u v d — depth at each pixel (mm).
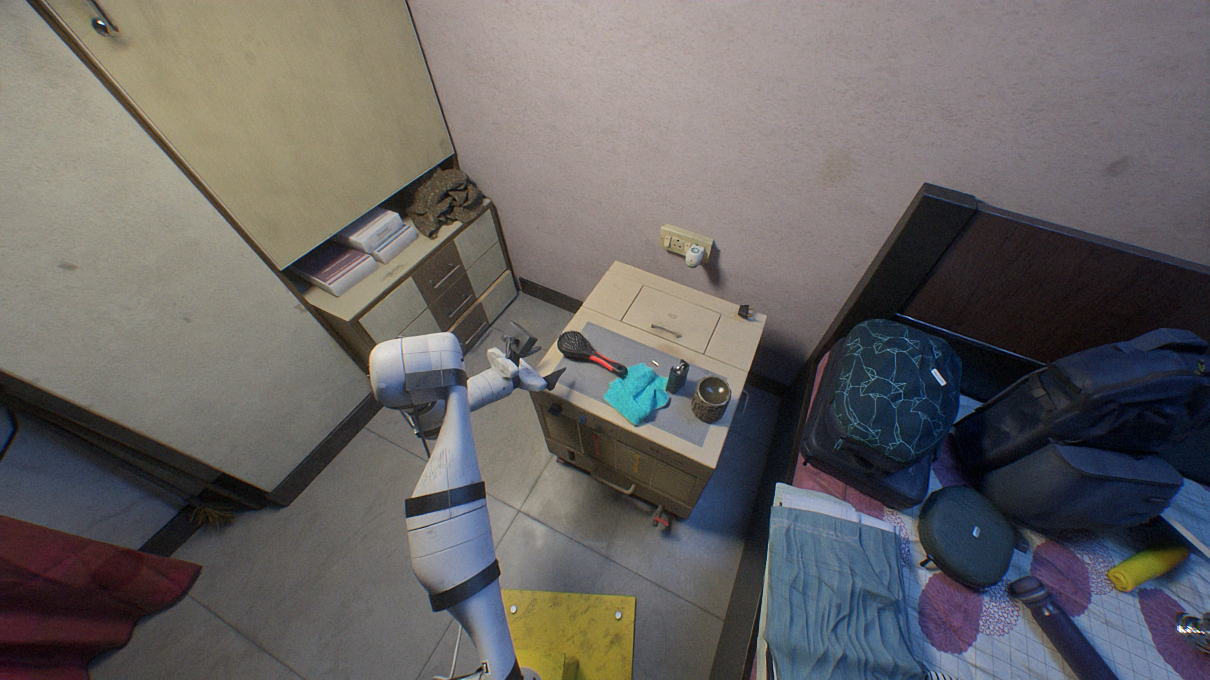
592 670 1165
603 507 1444
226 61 866
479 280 1713
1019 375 1116
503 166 1486
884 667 742
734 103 1008
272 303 1119
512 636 1200
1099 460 869
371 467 1476
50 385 800
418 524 483
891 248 1014
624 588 1301
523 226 1680
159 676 1109
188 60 815
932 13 755
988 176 898
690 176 1200
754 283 1387
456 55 1238
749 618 986
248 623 1189
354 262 1292
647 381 1097
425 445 584
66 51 685
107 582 1026
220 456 1136
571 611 1245
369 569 1288
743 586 1163
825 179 1047
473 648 1187
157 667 1120
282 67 956
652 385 1092
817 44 858
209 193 929
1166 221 827
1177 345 855
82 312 805
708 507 1466
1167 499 885
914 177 959
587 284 1780
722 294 1486
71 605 999
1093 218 873
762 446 1620
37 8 658
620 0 952
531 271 1886
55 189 724
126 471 1110
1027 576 916
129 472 1117
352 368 1434
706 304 1309
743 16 877
